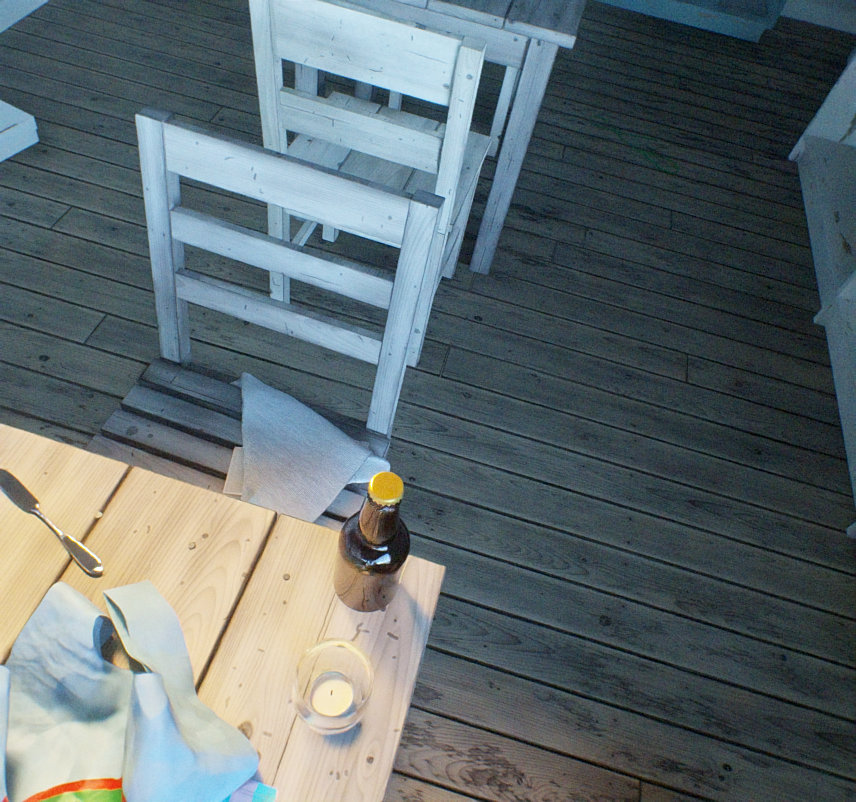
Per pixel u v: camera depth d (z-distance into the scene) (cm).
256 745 59.4
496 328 201.5
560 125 275.5
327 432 113.9
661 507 170.7
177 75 260.1
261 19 123.0
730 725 140.6
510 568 155.2
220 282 107.5
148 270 196.5
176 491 72.9
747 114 302.6
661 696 142.3
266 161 90.0
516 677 140.7
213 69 266.0
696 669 146.8
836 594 162.5
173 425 113.9
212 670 62.6
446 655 141.5
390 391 110.4
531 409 184.2
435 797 125.7
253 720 60.5
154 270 107.9
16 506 69.6
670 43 336.5
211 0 299.9
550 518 164.6
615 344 203.7
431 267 159.9
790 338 215.9
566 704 138.8
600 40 328.0
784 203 262.7
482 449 174.1
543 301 211.0
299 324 106.9
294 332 108.4
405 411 178.2
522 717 136.1
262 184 92.4
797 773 136.7
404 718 62.3
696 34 347.2
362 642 65.9
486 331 199.7
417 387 183.5
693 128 288.5
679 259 232.7
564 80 299.0
